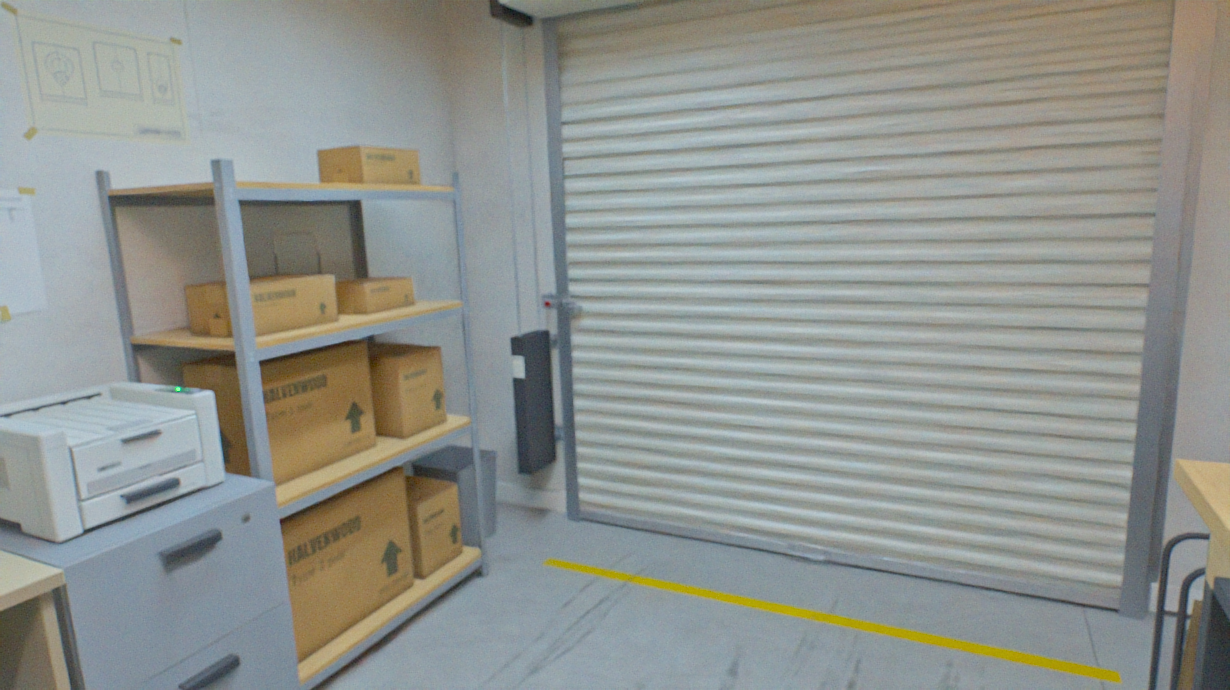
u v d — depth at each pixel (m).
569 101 2.916
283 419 2.046
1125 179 2.180
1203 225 2.161
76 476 1.490
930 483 2.581
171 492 1.667
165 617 1.558
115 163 1.989
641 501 3.112
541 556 2.916
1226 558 1.064
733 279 2.752
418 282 3.092
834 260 2.580
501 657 2.257
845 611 2.445
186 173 2.168
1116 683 2.037
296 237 2.528
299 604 2.081
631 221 2.891
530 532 3.141
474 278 3.339
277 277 2.132
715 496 2.958
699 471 2.954
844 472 2.702
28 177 1.809
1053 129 2.244
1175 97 2.070
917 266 2.479
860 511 2.707
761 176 2.640
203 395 1.729
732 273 2.751
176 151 2.138
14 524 1.527
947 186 2.391
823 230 2.592
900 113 2.416
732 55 2.615
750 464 2.868
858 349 2.612
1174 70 2.060
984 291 2.404
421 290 3.111
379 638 2.283
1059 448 2.378
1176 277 2.141
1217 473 1.162
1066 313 2.314
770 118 2.590
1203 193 2.147
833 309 2.625
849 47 2.439
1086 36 2.157
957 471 2.539
